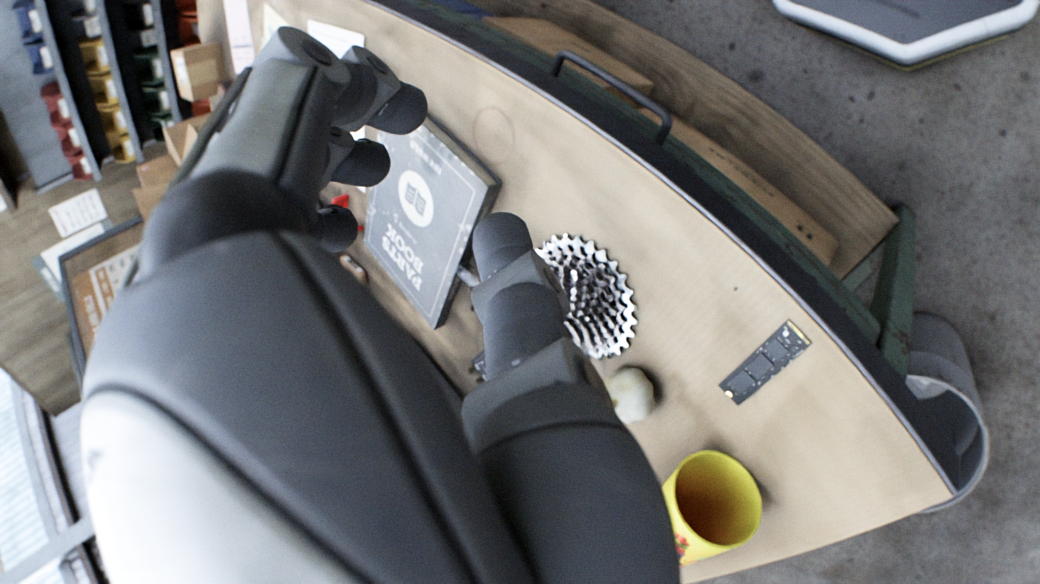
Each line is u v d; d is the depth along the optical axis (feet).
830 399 0.785
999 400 2.009
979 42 1.024
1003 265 1.703
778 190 2.303
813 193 2.150
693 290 0.939
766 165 2.290
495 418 0.216
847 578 3.752
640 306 1.080
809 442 0.868
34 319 6.479
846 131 2.192
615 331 1.158
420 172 1.374
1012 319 1.766
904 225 1.801
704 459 1.094
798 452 0.903
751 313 0.852
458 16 1.576
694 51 2.674
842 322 0.755
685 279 0.941
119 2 3.880
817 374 0.788
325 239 0.401
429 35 1.085
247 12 1.804
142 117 5.614
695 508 1.255
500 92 1.036
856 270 2.163
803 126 2.408
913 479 0.682
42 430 8.170
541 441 0.176
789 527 1.010
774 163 2.244
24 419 8.366
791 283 0.765
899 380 0.721
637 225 0.965
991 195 1.598
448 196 1.334
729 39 2.429
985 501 2.282
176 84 5.629
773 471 0.983
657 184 0.870
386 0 1.184
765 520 1.068
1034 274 1.536
